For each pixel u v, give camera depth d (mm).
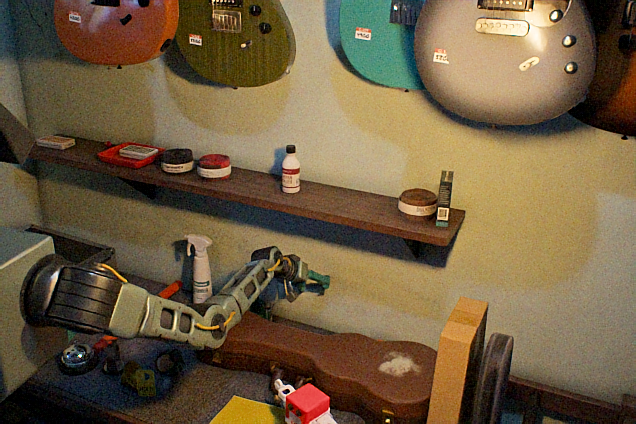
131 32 1436
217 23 1541
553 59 1084
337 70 1600
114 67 1898
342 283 1817
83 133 2043
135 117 1930
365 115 1610
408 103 1552
